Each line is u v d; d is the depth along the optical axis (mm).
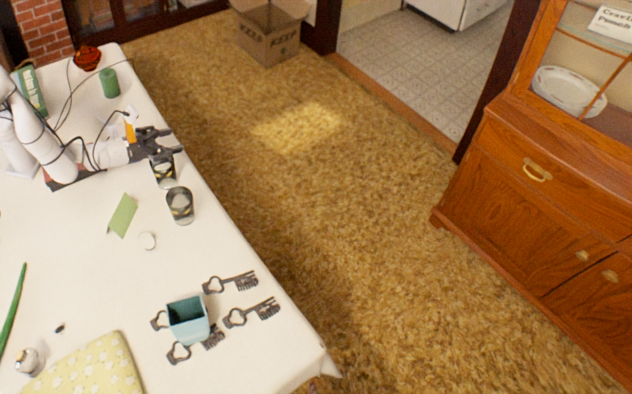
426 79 2657
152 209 1090
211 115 2460
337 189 1969
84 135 1333
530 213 1215
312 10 2860
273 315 823
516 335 1292
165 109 2510
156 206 1099
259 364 727
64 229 1017
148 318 817
